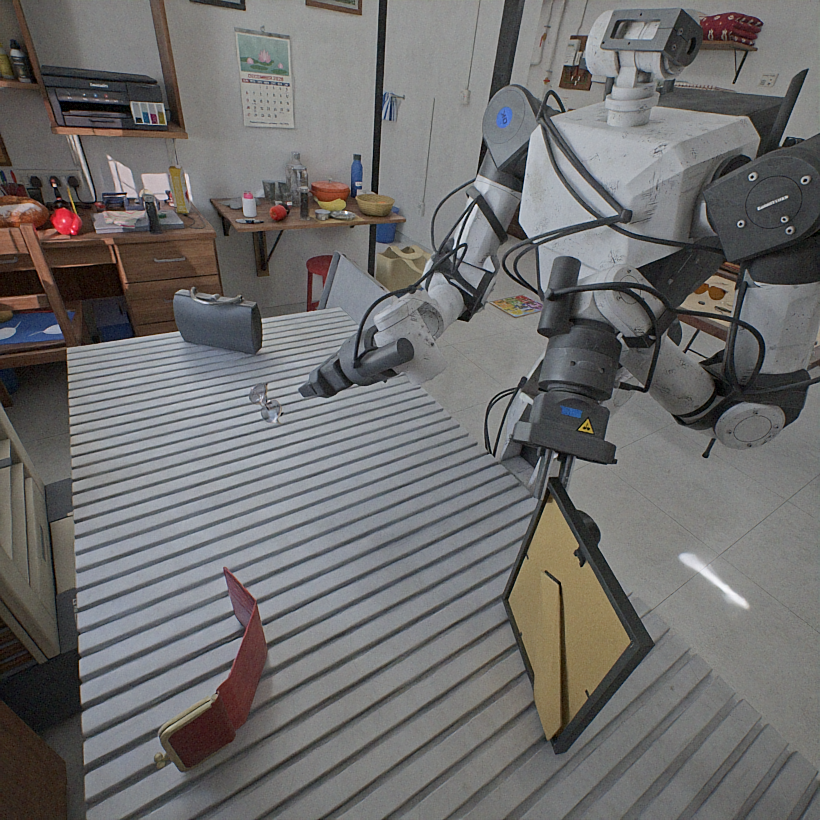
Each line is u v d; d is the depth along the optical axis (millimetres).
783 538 1865
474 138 3421
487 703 579
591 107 671
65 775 982
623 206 555
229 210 2268
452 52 3400
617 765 530
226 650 587
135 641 584
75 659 999
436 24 3469
